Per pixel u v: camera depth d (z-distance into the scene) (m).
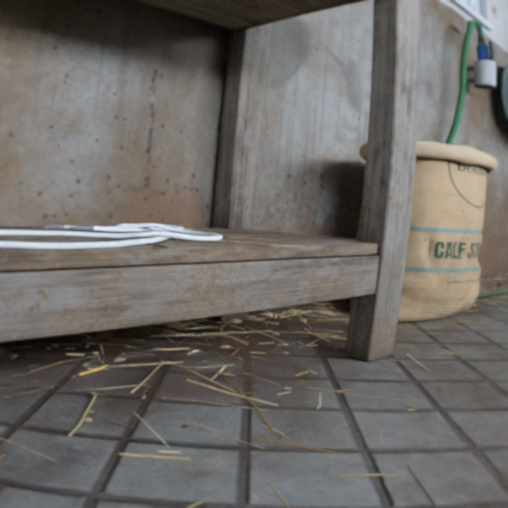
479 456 0.441
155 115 0.882
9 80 0.693
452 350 0.844
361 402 0.591
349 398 0.604
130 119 0.850
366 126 1.312
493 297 1.450
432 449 0.460
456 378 0.689
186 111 0.925
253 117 0.959
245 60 0.922
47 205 0.775
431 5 1.489
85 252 0.435
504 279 1.939
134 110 0.851
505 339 0.930
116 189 0.855
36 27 0.700
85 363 0.675
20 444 0.422
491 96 1.875
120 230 0.702
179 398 0.579
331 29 1.166
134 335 0.853
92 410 0.521
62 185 0.787
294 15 0.816
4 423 0.462
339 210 1.281
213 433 0.488
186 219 0.966
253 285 0.572
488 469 0.413
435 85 1.545
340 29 1.189
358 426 0.519
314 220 1.220
